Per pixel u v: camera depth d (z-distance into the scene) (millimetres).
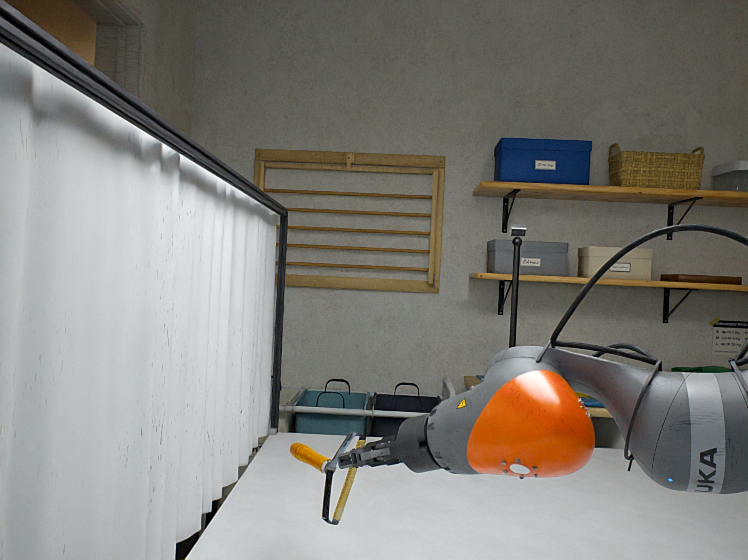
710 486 741
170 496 1029
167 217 956
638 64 2813
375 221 2851
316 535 1195
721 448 718
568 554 1164
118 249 790
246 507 1320
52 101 626
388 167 2795
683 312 2808
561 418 761
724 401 732
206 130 2874
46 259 626
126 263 808
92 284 730
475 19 2835
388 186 2849
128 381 852
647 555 1176
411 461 904
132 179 818
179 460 1059
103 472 773
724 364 2803
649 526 1319
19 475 610
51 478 642
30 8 3862
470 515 1334
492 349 2835
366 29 2850
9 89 549
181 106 2734
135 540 870
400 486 1497
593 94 2819
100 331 751
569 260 2824
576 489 1536
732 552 1207
